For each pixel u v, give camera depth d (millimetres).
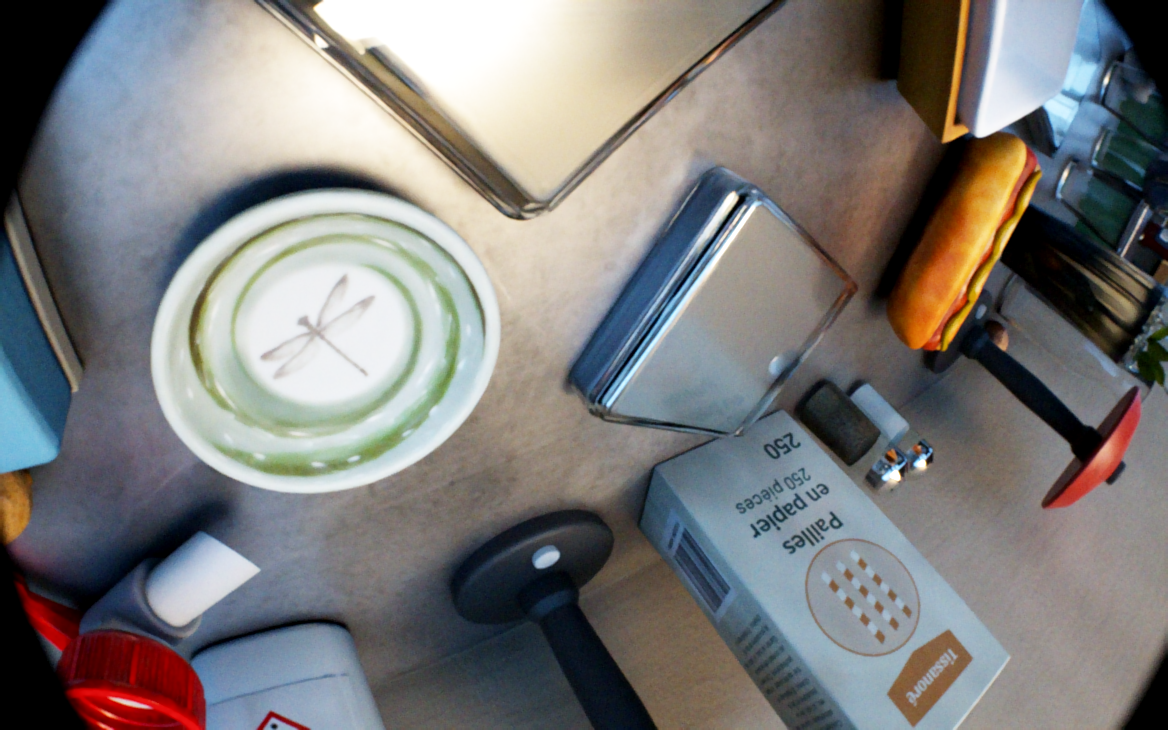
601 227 172
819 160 203
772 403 326
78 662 97
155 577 136
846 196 229
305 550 195
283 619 216
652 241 187
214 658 192
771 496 285
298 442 145
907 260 287
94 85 67
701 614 369
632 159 160
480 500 235
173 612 136
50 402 80
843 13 156
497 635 350
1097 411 523
